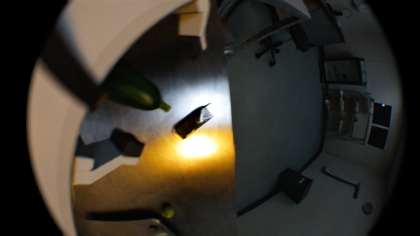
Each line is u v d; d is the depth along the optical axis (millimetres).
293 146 1830
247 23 1067
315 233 706
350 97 1564
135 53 102
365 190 645
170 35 113
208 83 145
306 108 1825
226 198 197
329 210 927
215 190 182
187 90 137
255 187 1612
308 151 2243
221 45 141
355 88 1360
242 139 1309
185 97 138
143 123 123
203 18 57
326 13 506
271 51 1157
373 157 873
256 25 1116
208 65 140
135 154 54
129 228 110
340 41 937
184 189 159
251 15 1063
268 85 1327
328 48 1748
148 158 131
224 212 206
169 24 109
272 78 1337
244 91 1207
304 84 1688
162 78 122
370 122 1026
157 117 129
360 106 1306
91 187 92
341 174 1387
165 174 144
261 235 1063
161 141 135
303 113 1796
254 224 1292
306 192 1375
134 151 52
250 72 1195
